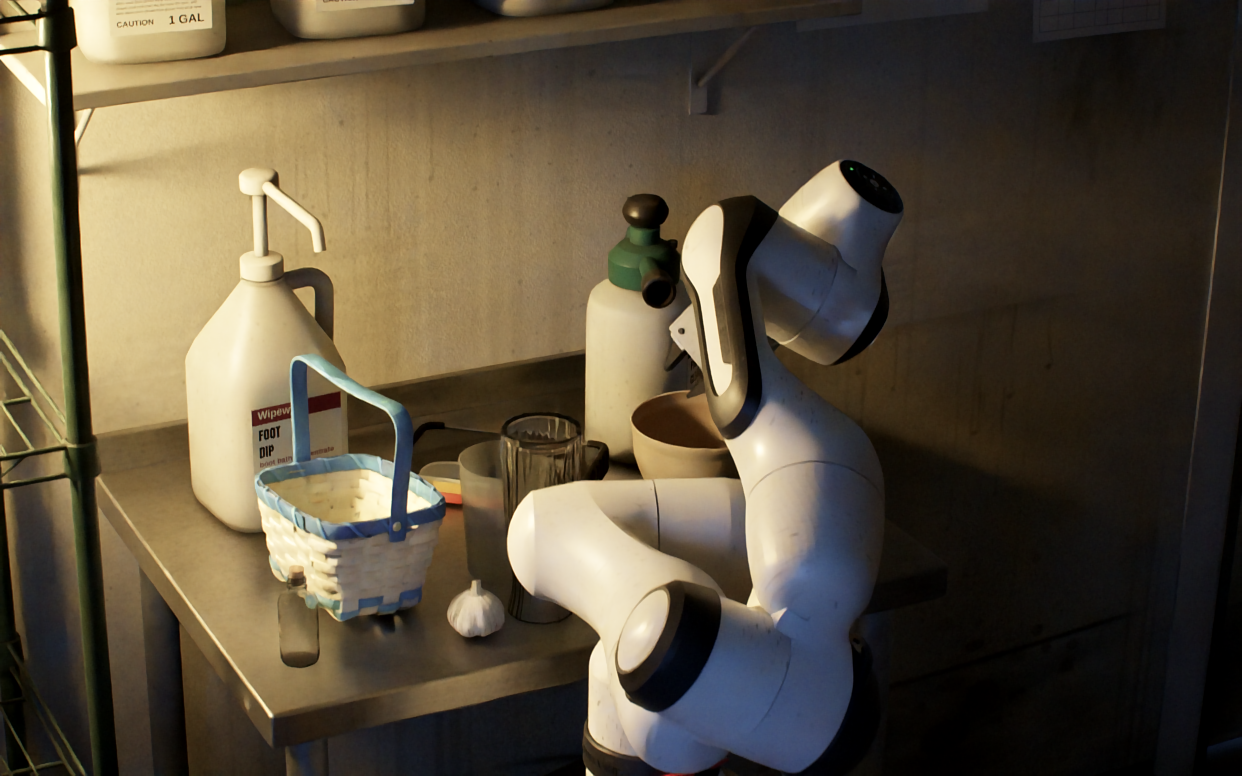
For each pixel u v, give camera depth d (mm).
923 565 2810
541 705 3410
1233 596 4077
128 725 3141
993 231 3463
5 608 2962
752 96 3218
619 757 2404
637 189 3192
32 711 3074
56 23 2310
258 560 2790
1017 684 3785
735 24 2875
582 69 3098
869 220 2296
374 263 3067
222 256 2975
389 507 2752
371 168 3021
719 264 2227
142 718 3146
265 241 2796
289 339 2800
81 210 2877
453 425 3120
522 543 2330
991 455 3602
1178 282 3645
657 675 2000
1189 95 3533
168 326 2976
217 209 2952
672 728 2104
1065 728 3864
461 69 3026
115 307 2938
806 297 2255
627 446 3015
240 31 2769
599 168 3157
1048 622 3768
